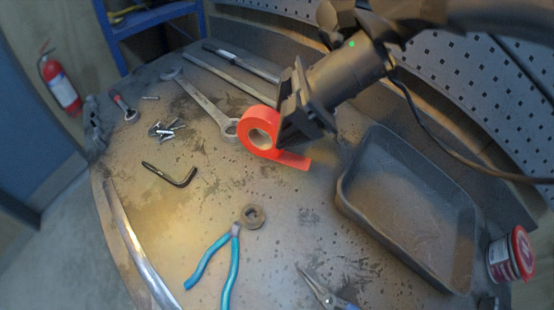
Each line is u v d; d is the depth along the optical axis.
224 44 0.667
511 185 0.220
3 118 0.379
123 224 0.237
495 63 0.159
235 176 0.317
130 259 0.208
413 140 0.384
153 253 0.222
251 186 0.308
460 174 0.316
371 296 0.208
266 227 0.268
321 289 0.208
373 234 0.251
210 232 0.255
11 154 0.492
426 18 0.085
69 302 0.566
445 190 0.297
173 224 0.254
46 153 0.790
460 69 0.220
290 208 0.289
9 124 0.435
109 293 0.713
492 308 0.127
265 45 0.559
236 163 0.333
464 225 0.247
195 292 0.201
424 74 0.283
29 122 0.589
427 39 0.241
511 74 0.140
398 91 0.378
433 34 0.227
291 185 0.314
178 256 0.227
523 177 0.068
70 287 0.629
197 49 0.636
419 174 0.333
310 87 0.207
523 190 0.192
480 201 0.289
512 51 0.055
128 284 0.186
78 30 0.617
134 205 0.261
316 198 0.302
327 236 0.264
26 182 0.655
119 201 0.259
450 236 0.254
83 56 0.733
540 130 0.118
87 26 0.656
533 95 0.115
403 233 0.264
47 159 0.810
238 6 0.562
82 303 0.604
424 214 0.285
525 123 0.144
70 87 0.680
